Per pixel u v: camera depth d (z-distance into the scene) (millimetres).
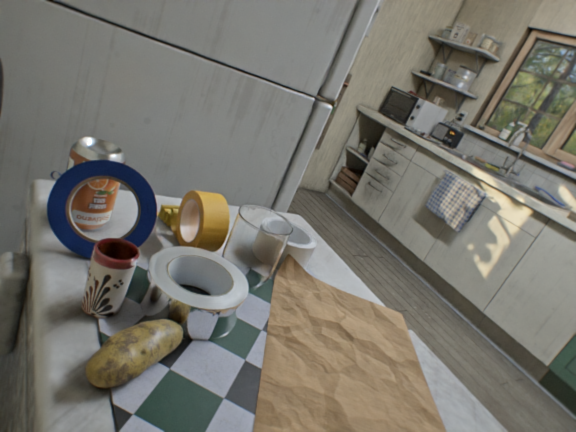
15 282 485
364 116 3838
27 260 512
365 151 4076
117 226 601
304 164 1088
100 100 779
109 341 376
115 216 623
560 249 2372
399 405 497
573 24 2989
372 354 565
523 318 2489
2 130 731
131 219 633
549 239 2422
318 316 594
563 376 2298
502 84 3391
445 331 2590
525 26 3258
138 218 523
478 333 2744
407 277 3099
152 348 385
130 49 758
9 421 481
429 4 3561
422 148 3195
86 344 402
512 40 3327
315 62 948
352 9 937
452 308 2925
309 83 969
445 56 3809
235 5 803
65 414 336
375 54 3565
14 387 481
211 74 850
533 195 2945
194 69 829
